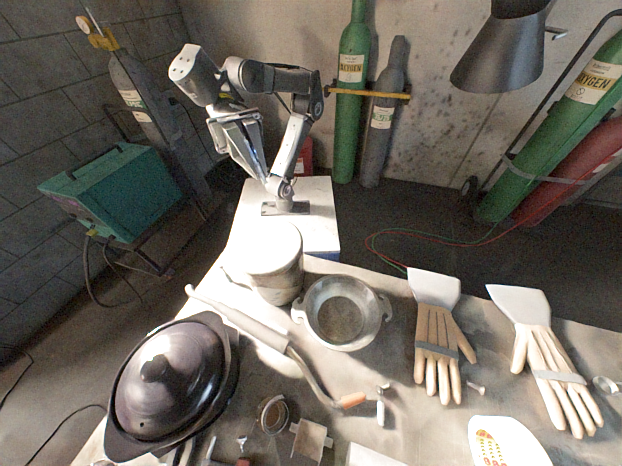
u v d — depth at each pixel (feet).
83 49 4.204
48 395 3.794
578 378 1.410
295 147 2.194
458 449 1.262
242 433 1.322
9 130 3.593
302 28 5.306
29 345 4.321
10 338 4.148
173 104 5.895
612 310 4.568
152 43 5.321
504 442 1.034
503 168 6.308
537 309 1.708
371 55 5.297
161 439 1.077
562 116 4.051
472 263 5.357
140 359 1.204
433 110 5.760
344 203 6.834
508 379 1.474
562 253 5.500
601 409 1.366
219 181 7.679
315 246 2.331
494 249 5.614
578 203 6.655
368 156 6.475
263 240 1.471
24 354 4.218
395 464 1.138
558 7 3.993
